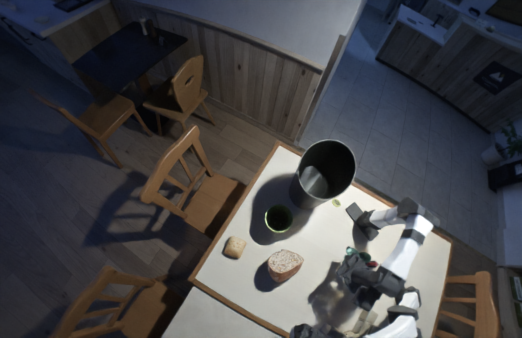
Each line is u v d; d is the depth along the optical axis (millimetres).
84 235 1428
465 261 1680
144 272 1395
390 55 2677
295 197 855
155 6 1355
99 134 1320
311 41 1098
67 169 1636
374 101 2448
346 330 749
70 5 1324
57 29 1245
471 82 2239
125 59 1290
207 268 805
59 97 1977
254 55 1361
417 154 2174
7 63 2139
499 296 1538
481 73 2071
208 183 1282
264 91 1606
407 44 2412
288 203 964
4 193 1442
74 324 578
